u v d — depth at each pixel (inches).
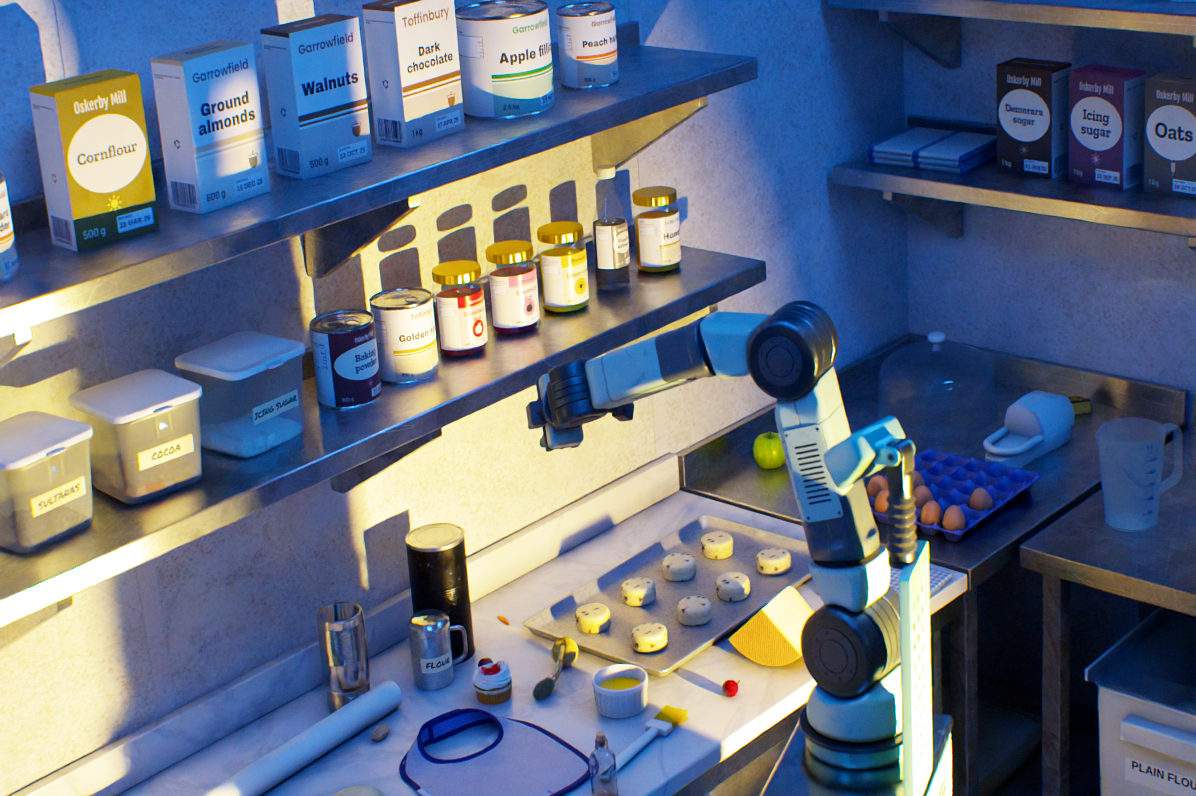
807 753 108.36
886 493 151.44
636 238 146.12
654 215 146.39
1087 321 170.42
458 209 139.56
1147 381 167.68
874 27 172.10
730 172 160.89
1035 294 173.22
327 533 135.44
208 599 128.86
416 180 120.30
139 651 125.50
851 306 176.20
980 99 171.77
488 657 135.26
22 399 116.47
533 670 135.31
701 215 159.08
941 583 141.65
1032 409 160.76
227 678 131.06
